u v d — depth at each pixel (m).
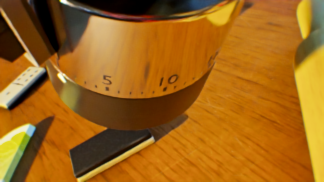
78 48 0.094
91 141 0.202
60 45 0.098
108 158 0.187
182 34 0.086
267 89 0.190
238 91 0.198
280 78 0.193
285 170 0.149
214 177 0.160
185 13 0.081
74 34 0.089
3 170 0.216
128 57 0.091
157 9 0.080
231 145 0.171
